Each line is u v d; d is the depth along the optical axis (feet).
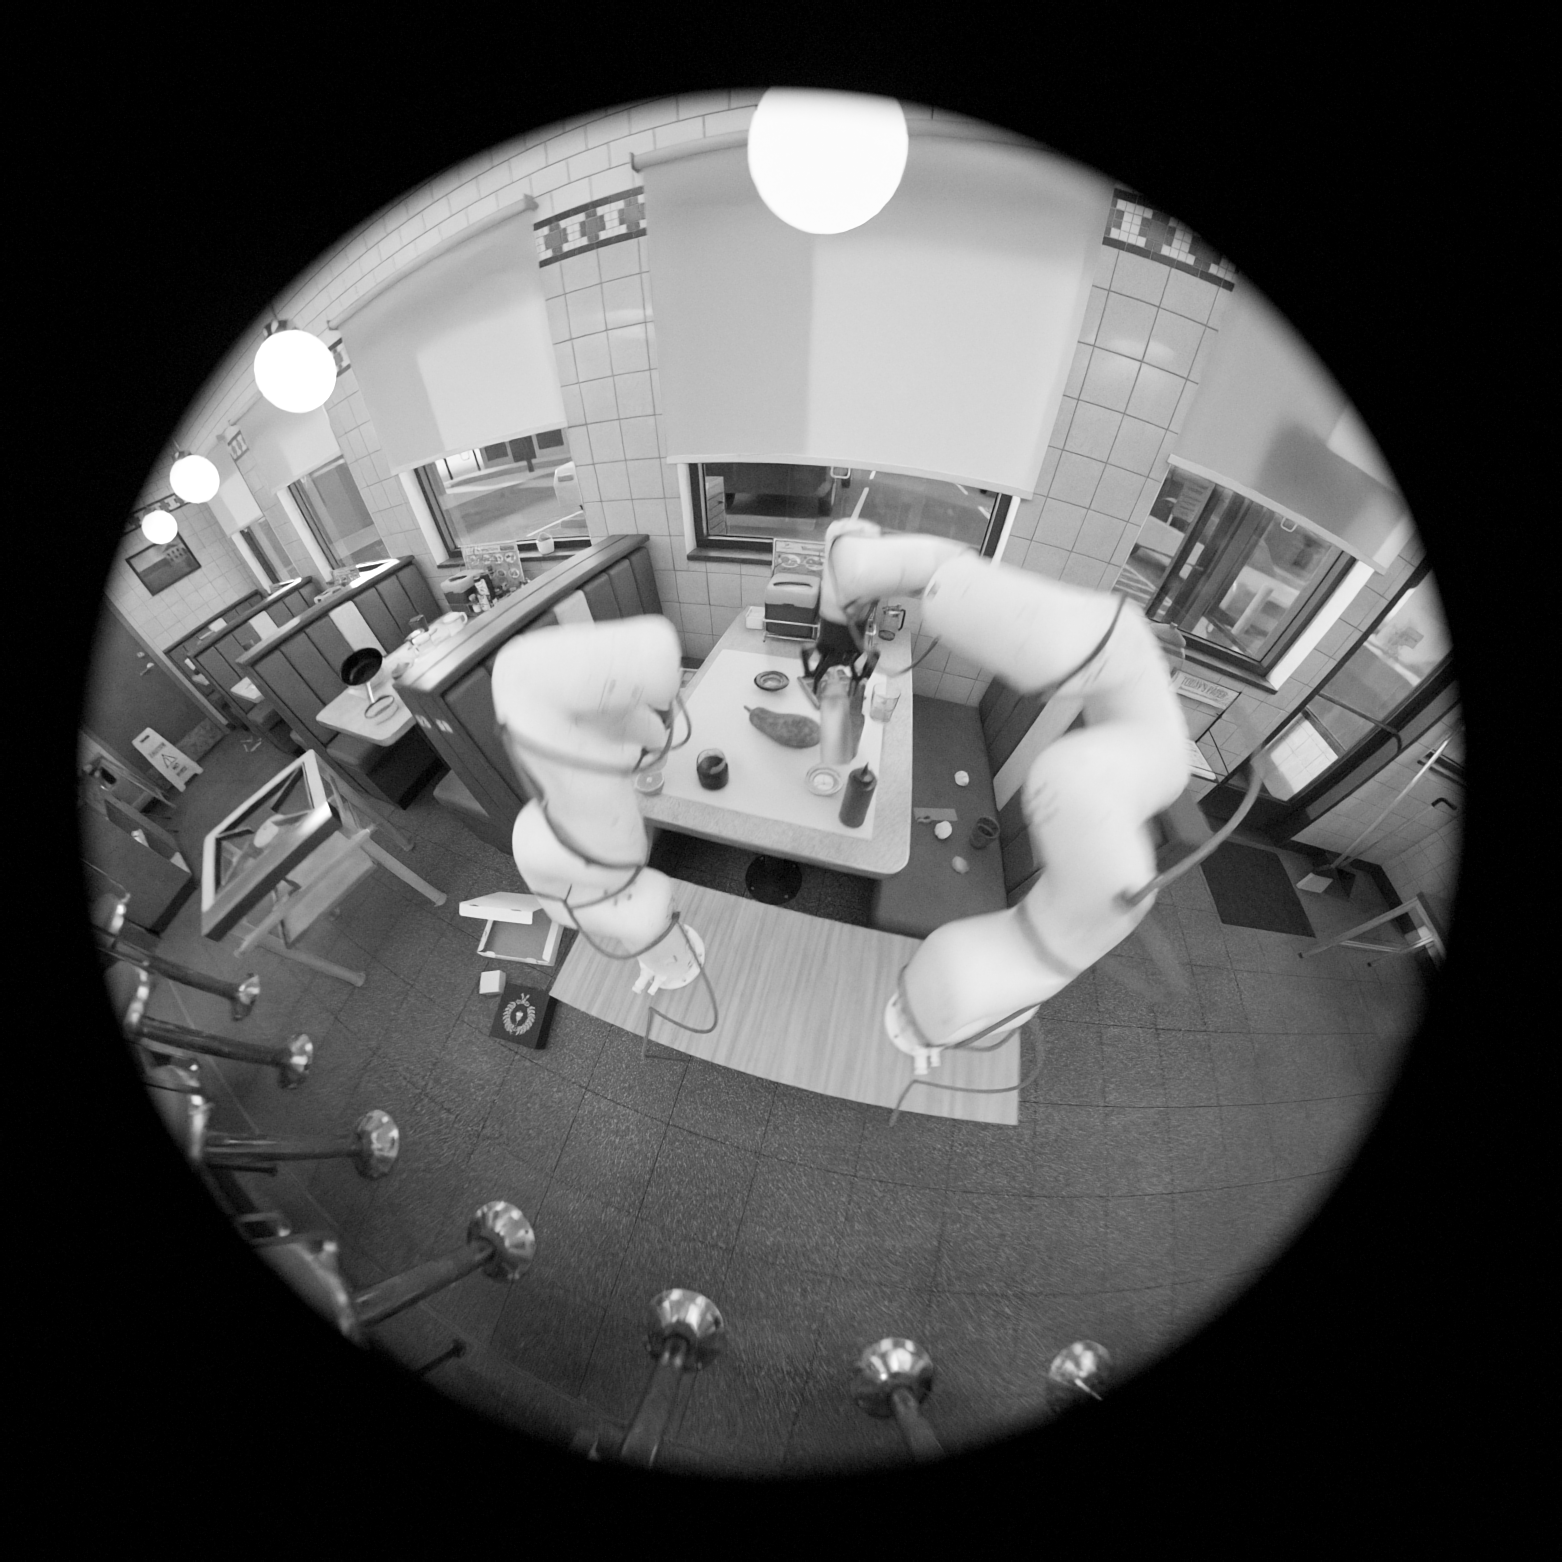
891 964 2.215
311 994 3.563
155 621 4.766
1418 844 3.427
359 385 3.159
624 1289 2.178
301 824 2.799
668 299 2.511
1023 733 3.758
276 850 2.574
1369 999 2.937
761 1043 1.931
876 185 0.867
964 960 0.964
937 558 1.361
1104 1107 3.077
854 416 3.131
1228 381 1.645
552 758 0.938
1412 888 3.418
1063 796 0.700
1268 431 1.731
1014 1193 2.669
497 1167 2.771
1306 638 2.899
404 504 4.831
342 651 4.765
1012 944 0.967
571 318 2.725
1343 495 1.654
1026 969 0.927
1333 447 1.459
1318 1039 2.864
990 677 5.028
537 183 1.586
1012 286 1.860
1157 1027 3.548
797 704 3.687
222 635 4.793
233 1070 2.607
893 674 1.631
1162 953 0.595
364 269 1.966
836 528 1.479
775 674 3.837
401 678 2.486
